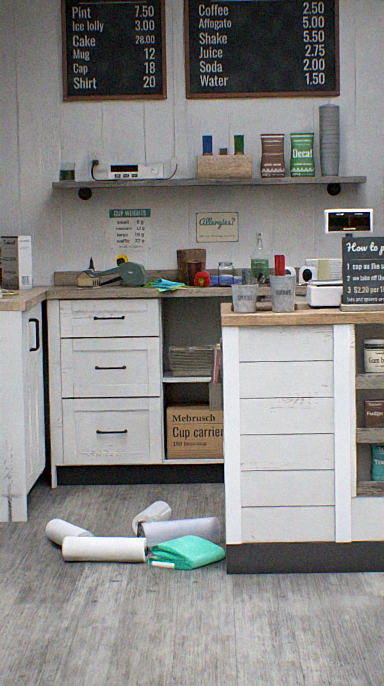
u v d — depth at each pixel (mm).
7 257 8003
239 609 5503
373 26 8159
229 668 4810
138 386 7888
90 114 8212
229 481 5988
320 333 5953
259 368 5966
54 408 7902
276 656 4928
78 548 6252
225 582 5897
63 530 6501
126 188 8240
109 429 7914
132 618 5410
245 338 5958
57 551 6477
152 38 8171
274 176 8083
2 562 6295
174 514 7201
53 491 7834
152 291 7830
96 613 5485
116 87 8193
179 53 8182
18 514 7099
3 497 7093
